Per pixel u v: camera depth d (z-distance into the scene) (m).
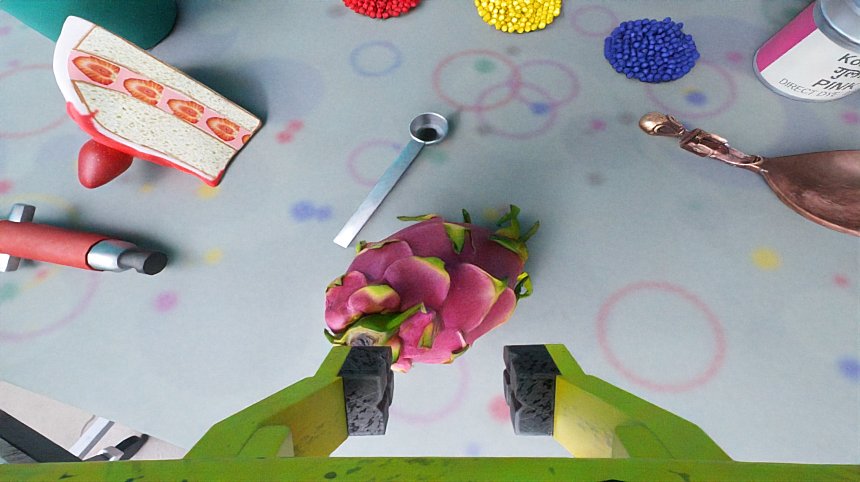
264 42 0.287
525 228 0.234
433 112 0.263
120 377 0.209
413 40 0.285
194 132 0.235
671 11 0.290
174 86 0.226
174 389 0.206
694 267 0.224
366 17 0.294
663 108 0.261
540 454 0.193
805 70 0.242
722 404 0.199
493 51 0.281
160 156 0.227
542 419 0.081
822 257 0.225
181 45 0.287
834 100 0.261
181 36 0.290
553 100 0.265
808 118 0.256
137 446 0.865
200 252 0.232
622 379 0.204
